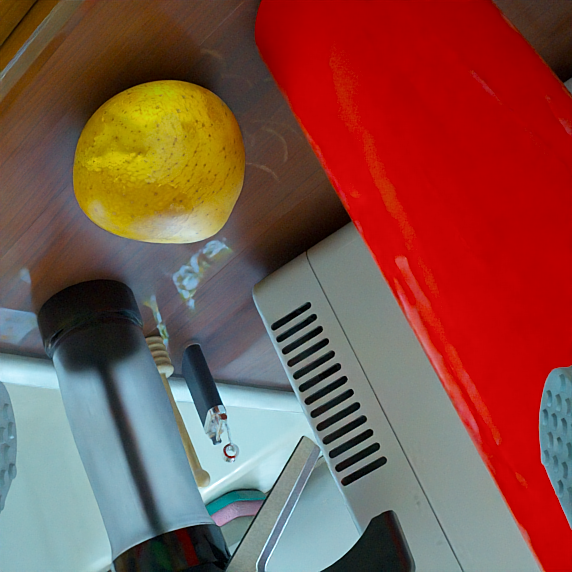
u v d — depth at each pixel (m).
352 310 0.460
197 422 0.872
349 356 0.452
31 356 0.491
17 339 0.472
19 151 0.348
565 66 0.461
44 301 0.451
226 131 0.333
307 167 0.446
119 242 0.434
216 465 0.849
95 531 0.945
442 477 0.407
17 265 0.414
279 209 0.470
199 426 0.869
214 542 0.387
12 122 0.333
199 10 0.323
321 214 0.493
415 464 0.416
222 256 0.488
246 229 0.474
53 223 0.398
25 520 0.938
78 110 0.342
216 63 0.353
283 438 0.806
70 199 0.389
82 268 0.440
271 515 0.386
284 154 0.428
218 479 0.846
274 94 0.385
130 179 0.315
